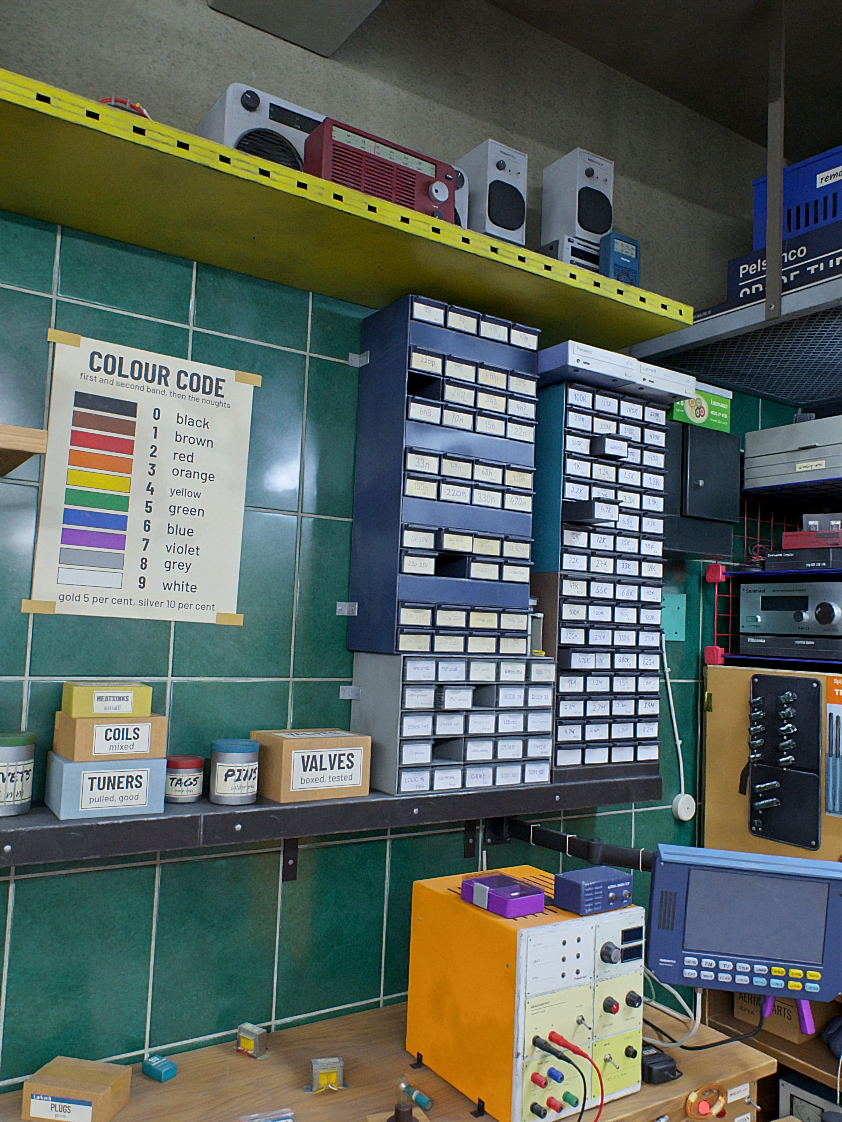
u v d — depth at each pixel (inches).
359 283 57.76
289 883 57.22
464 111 67.52
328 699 59.24
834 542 72.36
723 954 51.08
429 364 57.01
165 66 54.90
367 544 58.66
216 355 55.87
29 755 45.79
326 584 59.46
